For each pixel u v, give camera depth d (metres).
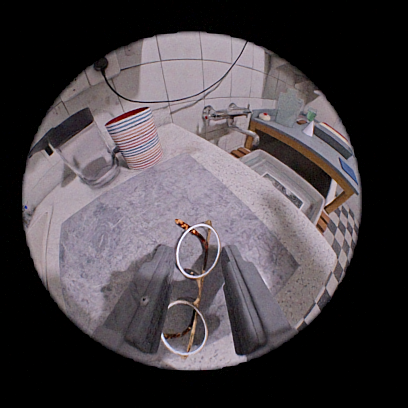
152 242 0.113
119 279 0.091
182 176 0.166
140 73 0.184
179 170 0.175
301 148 0.368
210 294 0.080
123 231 0.123
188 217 0.126
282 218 0.115
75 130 0.089
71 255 0.104
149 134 0.154
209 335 0.058
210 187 0.148
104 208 0.147
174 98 0.291
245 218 0.118
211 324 0.064
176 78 0.240
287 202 0.126
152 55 0.152
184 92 0.289
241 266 0.055
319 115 0.592
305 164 0.996
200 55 0.195
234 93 0.362
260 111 0.490
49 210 0.166
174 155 0.209
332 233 0.719
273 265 0.086
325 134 0.343
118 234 0.121
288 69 0.286
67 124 0.075
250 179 0.155
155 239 0.115
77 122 0.086
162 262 0.064
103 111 0.211
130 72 0.169
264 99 0.449
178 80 0.248
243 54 0.210
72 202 0.172
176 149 0.222
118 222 0.131
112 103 0.210
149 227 0.123
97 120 0.218
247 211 0.123
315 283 0.064
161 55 0.162
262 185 0.147
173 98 0.290
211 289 0.083
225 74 0.264
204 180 0.157
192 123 0.398
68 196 0.186
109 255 0.106
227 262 0.062
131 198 0.152
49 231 0.134
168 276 0.069
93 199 0.167
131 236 0.118
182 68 0.219
